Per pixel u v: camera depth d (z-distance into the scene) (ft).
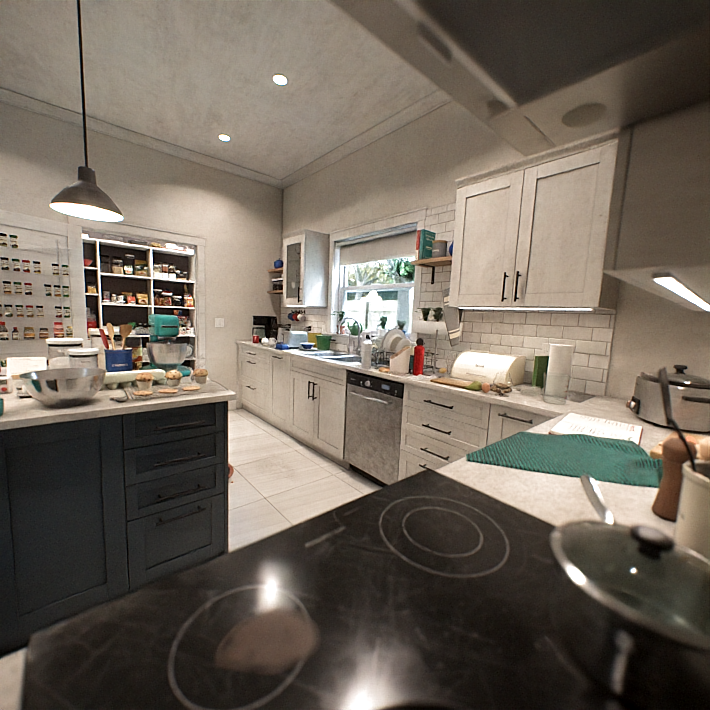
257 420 13.345
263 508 7.384
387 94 8.687
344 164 11.642
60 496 4.080
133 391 5.081
